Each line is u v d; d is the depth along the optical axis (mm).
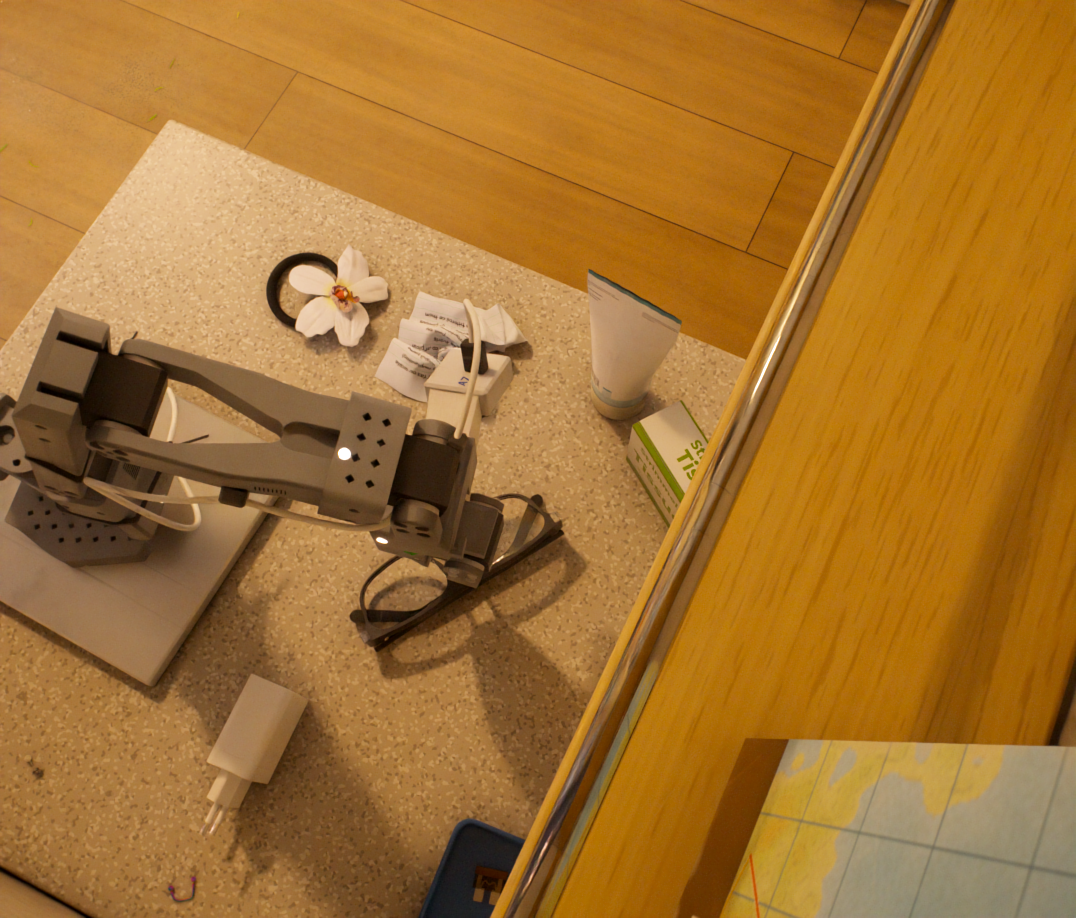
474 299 742
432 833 621
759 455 233
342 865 615
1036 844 116
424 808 626
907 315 245
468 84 1245
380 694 648
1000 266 250
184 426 694
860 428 236
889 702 215
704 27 1275
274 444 461
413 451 472
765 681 217
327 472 458
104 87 1240
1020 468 233
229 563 666
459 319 727
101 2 1283
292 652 657
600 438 707
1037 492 231
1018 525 228
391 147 1214
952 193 257
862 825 152
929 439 235
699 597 222
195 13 1278
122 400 447
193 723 642
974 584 224
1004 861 119
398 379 713
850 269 250
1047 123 264
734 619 221
